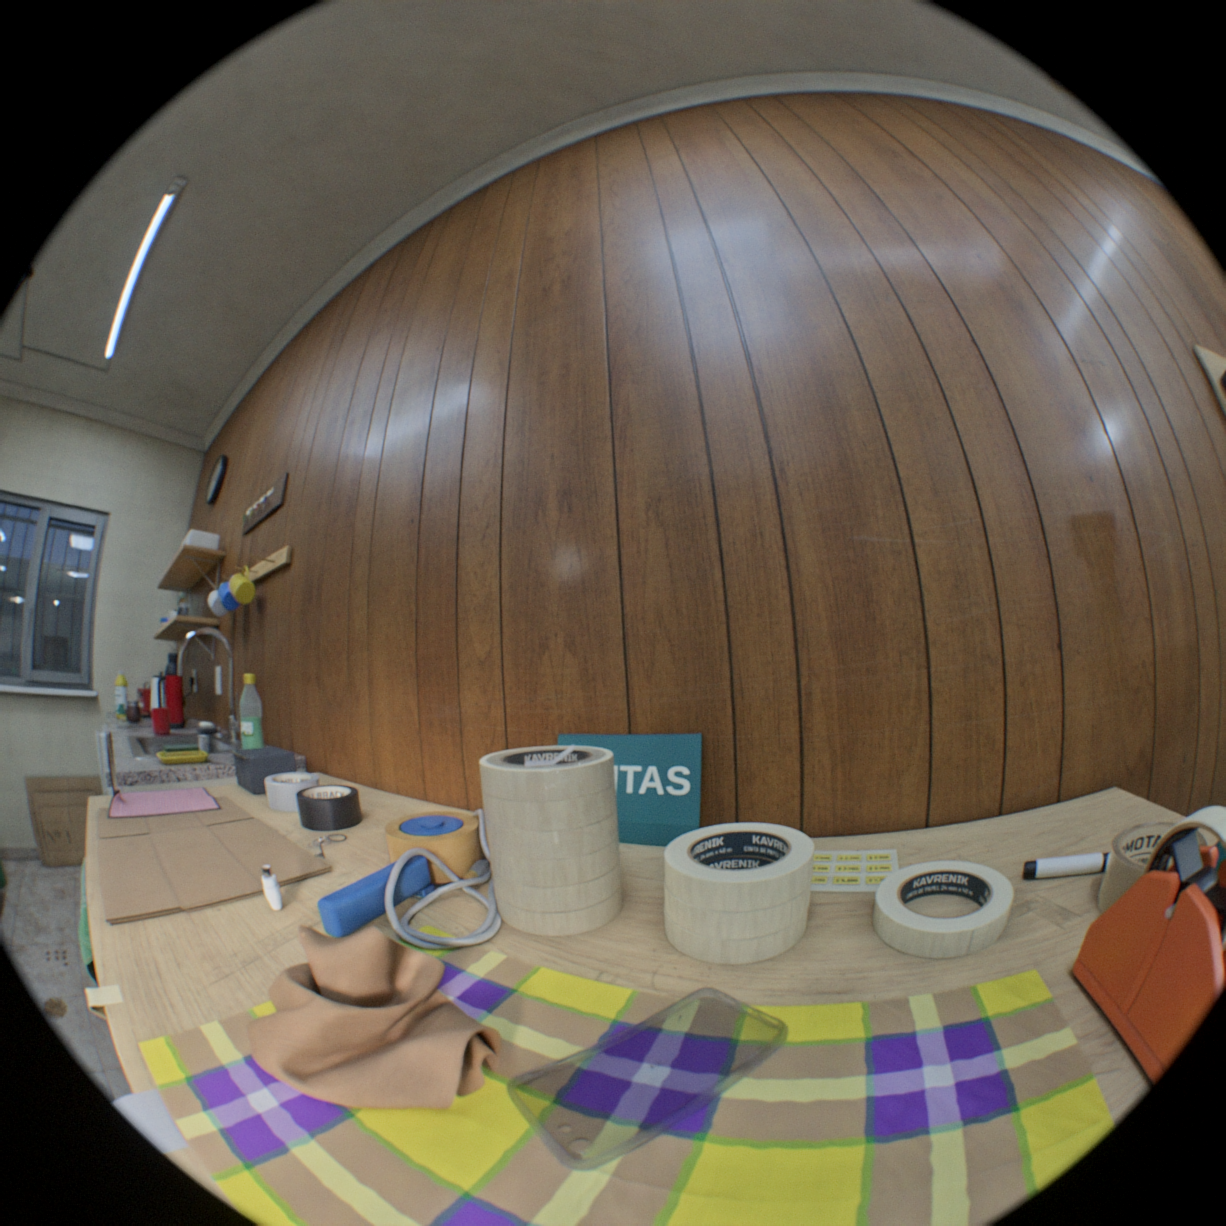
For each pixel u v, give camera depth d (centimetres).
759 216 52.4
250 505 116.5
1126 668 29.1
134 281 47.3
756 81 48.0
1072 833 24.4
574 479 61.4
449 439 73.2
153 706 125.3
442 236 90.6
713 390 54.1
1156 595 26.7
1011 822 32.9
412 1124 8.6
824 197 47.4
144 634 152.8
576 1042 16.7
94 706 111.8
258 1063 8.0
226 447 156.9
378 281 102.5
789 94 49.0
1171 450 23.0
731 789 49.7
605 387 60.8
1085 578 32.9
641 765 52.9
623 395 59.5
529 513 64.0
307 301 120.3
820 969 21.1
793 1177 5.8
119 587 134.7
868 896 29.0
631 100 61.2
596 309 63.2
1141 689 27.5
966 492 40.5
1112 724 29.6
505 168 83.1
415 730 70.5
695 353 55.5
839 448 47.2
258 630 104.4
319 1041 10.4
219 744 94.1
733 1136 9.1
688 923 25.8
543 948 27.2
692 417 55.1
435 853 36.9
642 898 35.4
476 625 66.3
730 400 53.1
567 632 59.8
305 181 61.2
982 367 38.8
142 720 109.7
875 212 43.7
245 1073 7.0
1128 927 6.6
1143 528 27.7
